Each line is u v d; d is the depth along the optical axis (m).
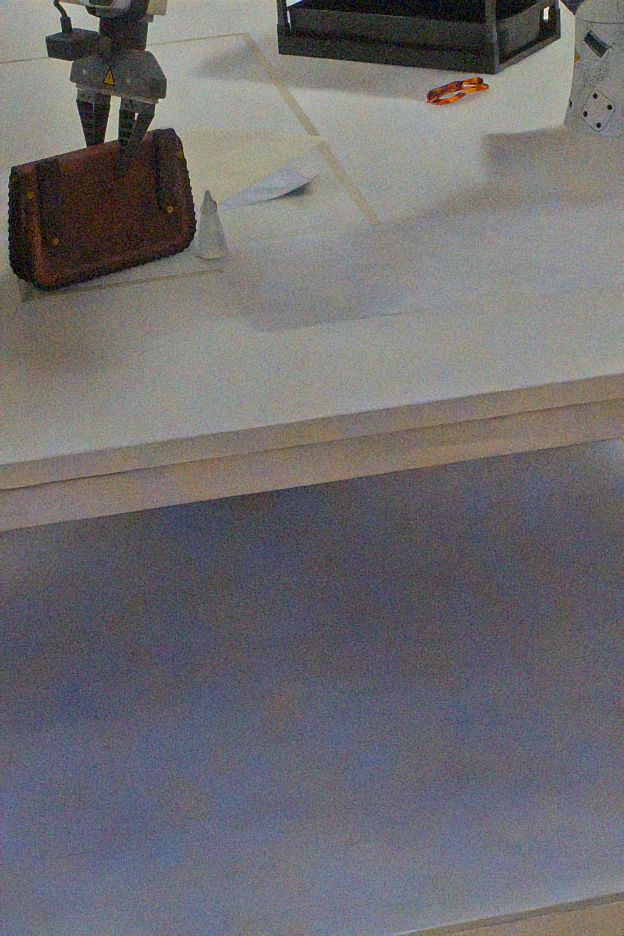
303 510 3.317
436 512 3.282
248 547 3.220
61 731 2.797
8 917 2.451
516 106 2.992
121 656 2.958
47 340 2.330
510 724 2.741
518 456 3.437
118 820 2.608
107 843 2.567
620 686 2.804
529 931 2.414
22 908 2.465
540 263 2.438
